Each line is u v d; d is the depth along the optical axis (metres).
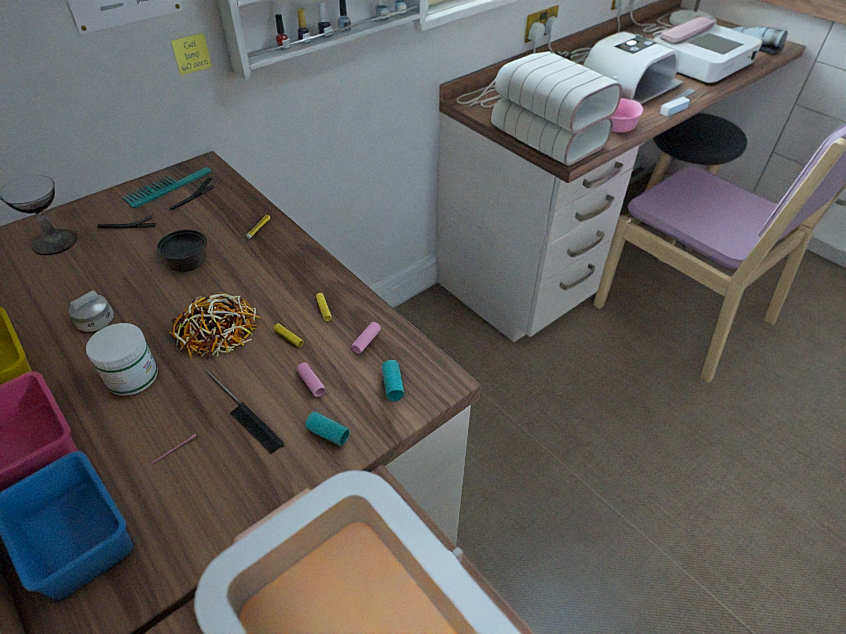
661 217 2.008
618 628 1.557
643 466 1.880
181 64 1.357
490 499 1.800
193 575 0.791
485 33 1.902
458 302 2.380
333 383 1.009
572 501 1.797
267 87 1.523
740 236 1.927
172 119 1.413
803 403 2.051
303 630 0.655
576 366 2.157
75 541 0.819
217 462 0.906
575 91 1.543
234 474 0.892
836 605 1.602
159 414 0.965
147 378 0.991
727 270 2.518
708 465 1.884
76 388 1.000
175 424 0.952
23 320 1.107
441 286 2.444
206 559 0.805
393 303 2.342
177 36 1.321
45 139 1.267
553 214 1.775
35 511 0.843
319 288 1.170
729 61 1.975
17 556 0.743
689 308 2.363
